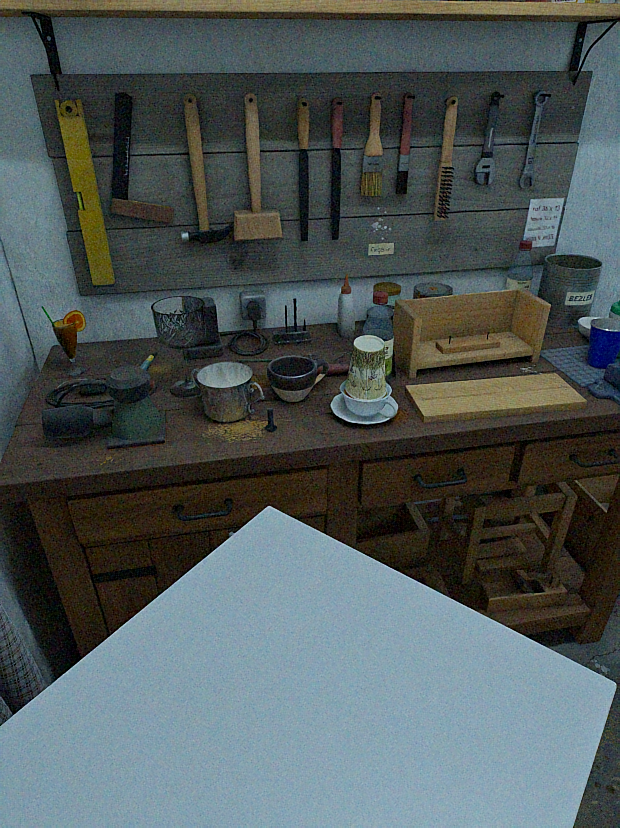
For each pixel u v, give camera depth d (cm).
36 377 152.3
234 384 123.5
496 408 119.1
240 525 121.2
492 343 138.4
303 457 110.8
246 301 150.5
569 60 139.6
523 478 128.0
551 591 161.8
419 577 169.3
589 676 69.7
